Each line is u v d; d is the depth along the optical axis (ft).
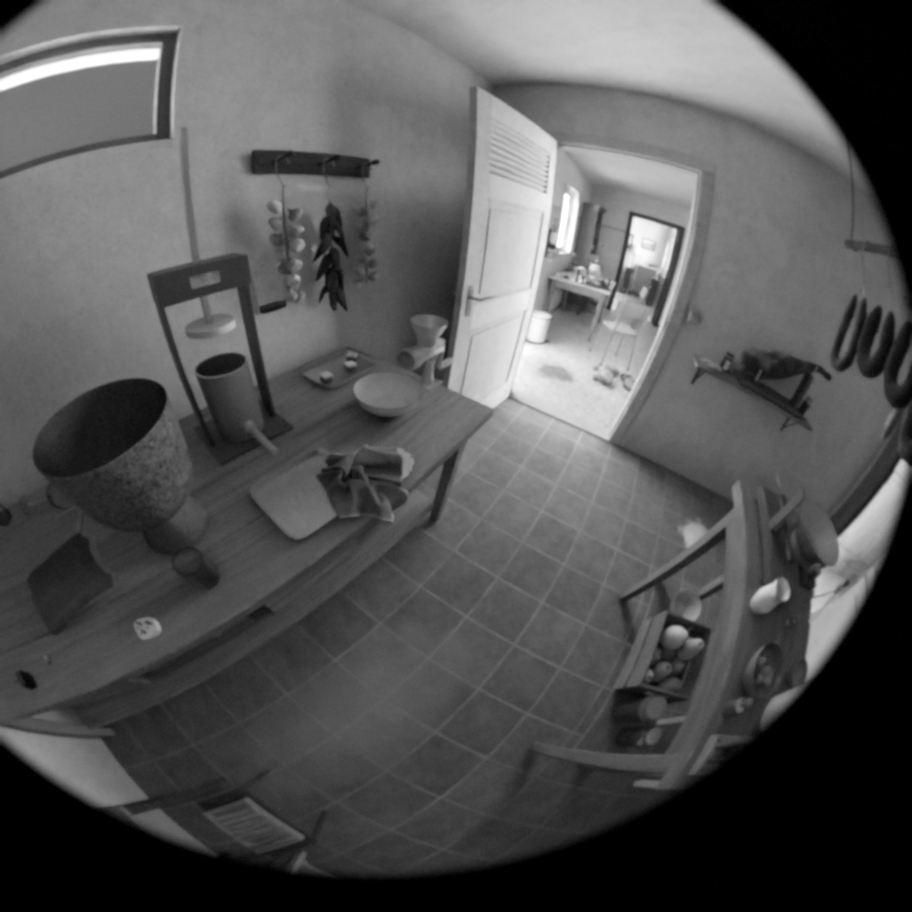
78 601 1.111
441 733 1.832
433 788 1.060
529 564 3.932
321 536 2.034
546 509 4.816
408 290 5.222
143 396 1.781
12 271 1.294
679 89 1.557
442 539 4.457
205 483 2.381
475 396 6.306
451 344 4.794
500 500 5.074
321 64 2.123
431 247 5.145
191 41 1.141
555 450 6.105
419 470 2.603
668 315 4.402
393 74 2.743
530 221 4.670
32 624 0.834
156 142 1.686
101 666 0.846
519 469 5.695
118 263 2.041
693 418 4.534
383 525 4.145
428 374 3.643
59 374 1.969
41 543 1.476
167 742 1.198
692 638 1.465
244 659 2.650
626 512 4.494
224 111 1.908
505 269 4.792
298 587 3.083
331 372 3.988
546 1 0.963
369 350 5.176
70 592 1.185
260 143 2.367
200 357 3.092
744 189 2.013
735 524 1.471
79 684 0.638
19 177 0.942
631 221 12.616
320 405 3.397
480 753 1.481
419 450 2.815
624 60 1.604
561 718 1.689
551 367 9.344
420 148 3.831
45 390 1.891
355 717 2.079
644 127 2.784
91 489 1.046
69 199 1.417
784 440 2.784
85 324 2.027
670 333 4.391
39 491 1.929
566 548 4.082
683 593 2.140
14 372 1.591
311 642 2.995
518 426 6.838
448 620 3.285
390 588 3.752
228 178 2.374
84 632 1.010
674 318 4.221
